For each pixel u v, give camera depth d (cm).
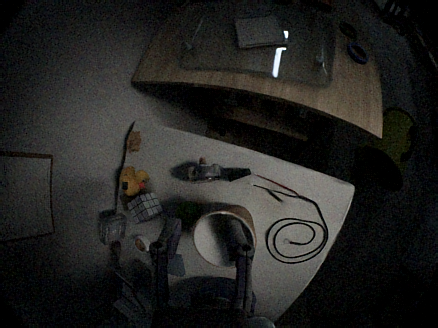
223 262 23.2
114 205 49.2
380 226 67.6
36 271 15.8
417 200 49.2
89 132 33.5
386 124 50.6
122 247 44.6
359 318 48.9
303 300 67.7
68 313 21.7
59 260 26.0
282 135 98.1
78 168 32.7
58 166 26.5
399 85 56.6
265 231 30.7
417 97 44.8
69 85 23.0
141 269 41.3
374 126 18.5
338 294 73.0
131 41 33.0
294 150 95.4
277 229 29.9
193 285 35.7
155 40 35.2
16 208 13.4
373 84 17.8
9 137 11.2
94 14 17.8
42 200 21.3
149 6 30.0
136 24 30.8
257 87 26.2
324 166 88.3
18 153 13.8
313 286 83.2
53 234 25.3
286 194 29.4
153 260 7.7
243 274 6.9
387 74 62.0
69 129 27.3
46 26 8.4
